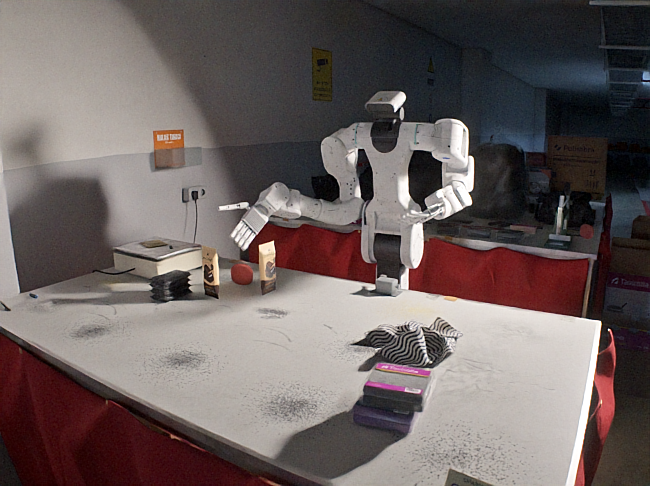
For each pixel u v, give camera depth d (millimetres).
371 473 802
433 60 5907
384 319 1481
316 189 3657
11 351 1400
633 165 18112
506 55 7301
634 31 3107
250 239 1749
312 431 927
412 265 1943
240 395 1057
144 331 1390
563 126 18711
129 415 1000
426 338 1265
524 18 4673
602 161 4096
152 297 1647
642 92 11519
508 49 6714
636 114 18992
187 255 1941
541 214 2905
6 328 1373
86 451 1095
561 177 4313
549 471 776
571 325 1393
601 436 1110
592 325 1385
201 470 936
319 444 886
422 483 772
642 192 12019
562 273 2276
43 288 1759
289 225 3111
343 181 2015
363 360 1221
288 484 843
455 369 1162
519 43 6160
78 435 1103
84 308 1562
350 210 1997
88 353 1238
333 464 828
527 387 1062
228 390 1077
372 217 1964
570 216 2781
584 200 2773
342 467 820
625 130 19395
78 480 1152
